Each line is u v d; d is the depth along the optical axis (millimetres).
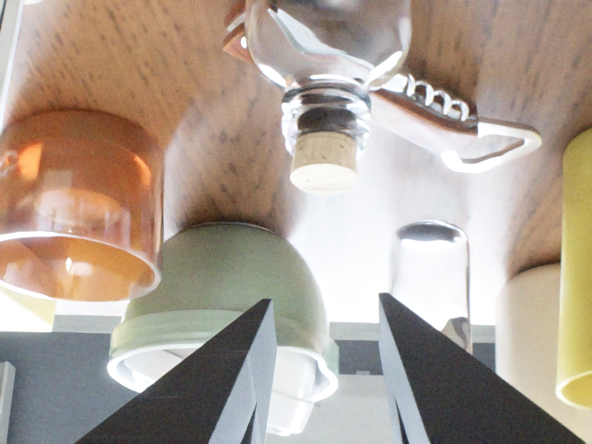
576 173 380
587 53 334
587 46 330
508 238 486
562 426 112
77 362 2843
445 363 131
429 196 451
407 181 440
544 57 340
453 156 398
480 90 365
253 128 409
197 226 494
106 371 2820
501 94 366
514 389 122
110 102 399
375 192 453
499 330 520
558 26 322
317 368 512
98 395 2798
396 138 406
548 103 368
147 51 363
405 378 131
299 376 468
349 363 2719
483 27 329
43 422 2795
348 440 2547
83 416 2783
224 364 139
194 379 136
